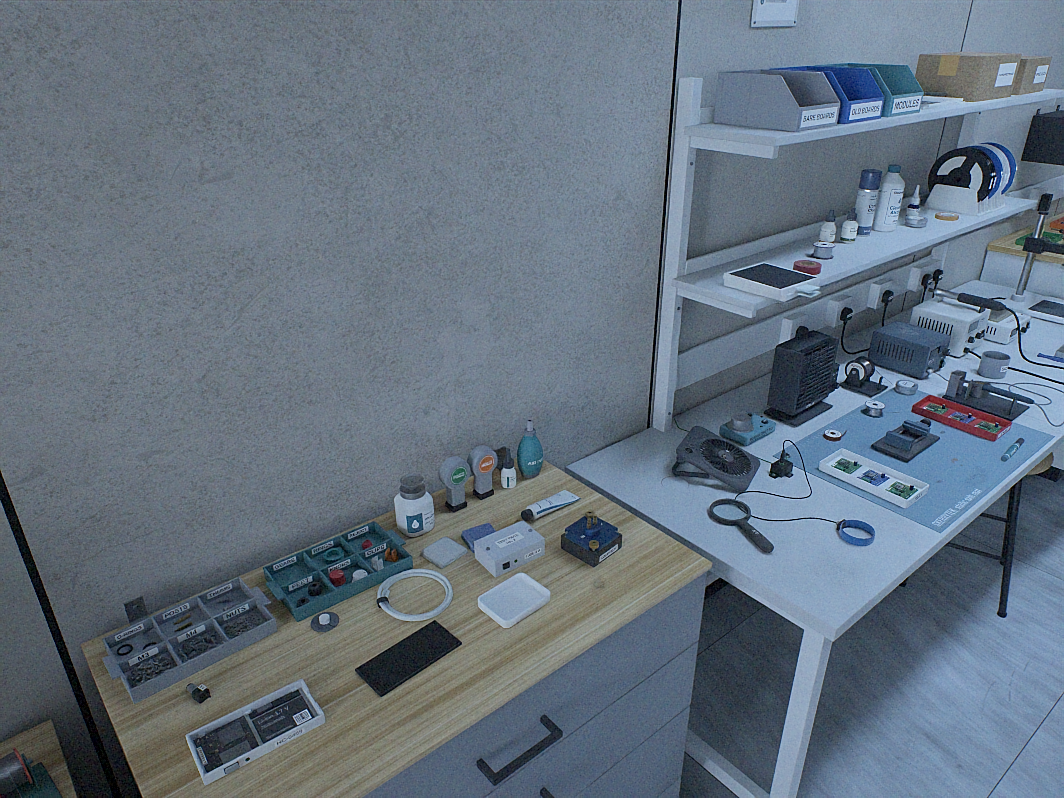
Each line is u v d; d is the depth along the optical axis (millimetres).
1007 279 2998
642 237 1695
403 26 1174
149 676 1077
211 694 1064
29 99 909
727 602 2473
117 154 987
